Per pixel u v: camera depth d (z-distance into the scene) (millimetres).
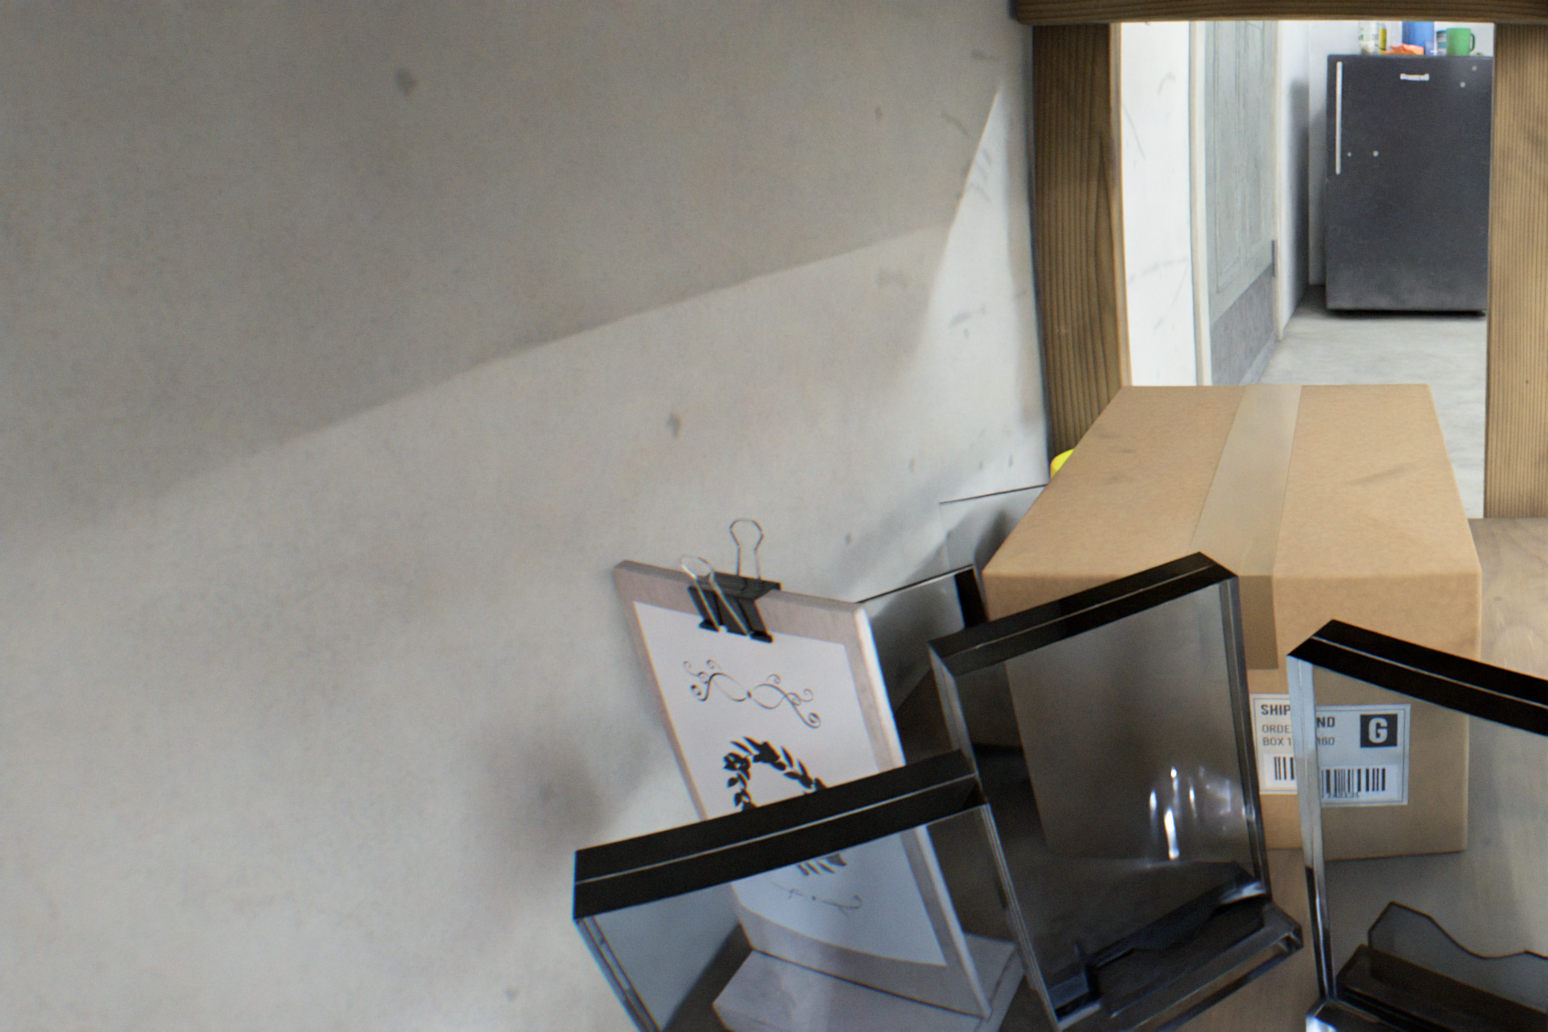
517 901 238
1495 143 963
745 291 480
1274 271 2674
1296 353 2605
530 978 228
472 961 199
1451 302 3018
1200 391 803
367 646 195
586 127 342
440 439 250
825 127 562
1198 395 791
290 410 173
